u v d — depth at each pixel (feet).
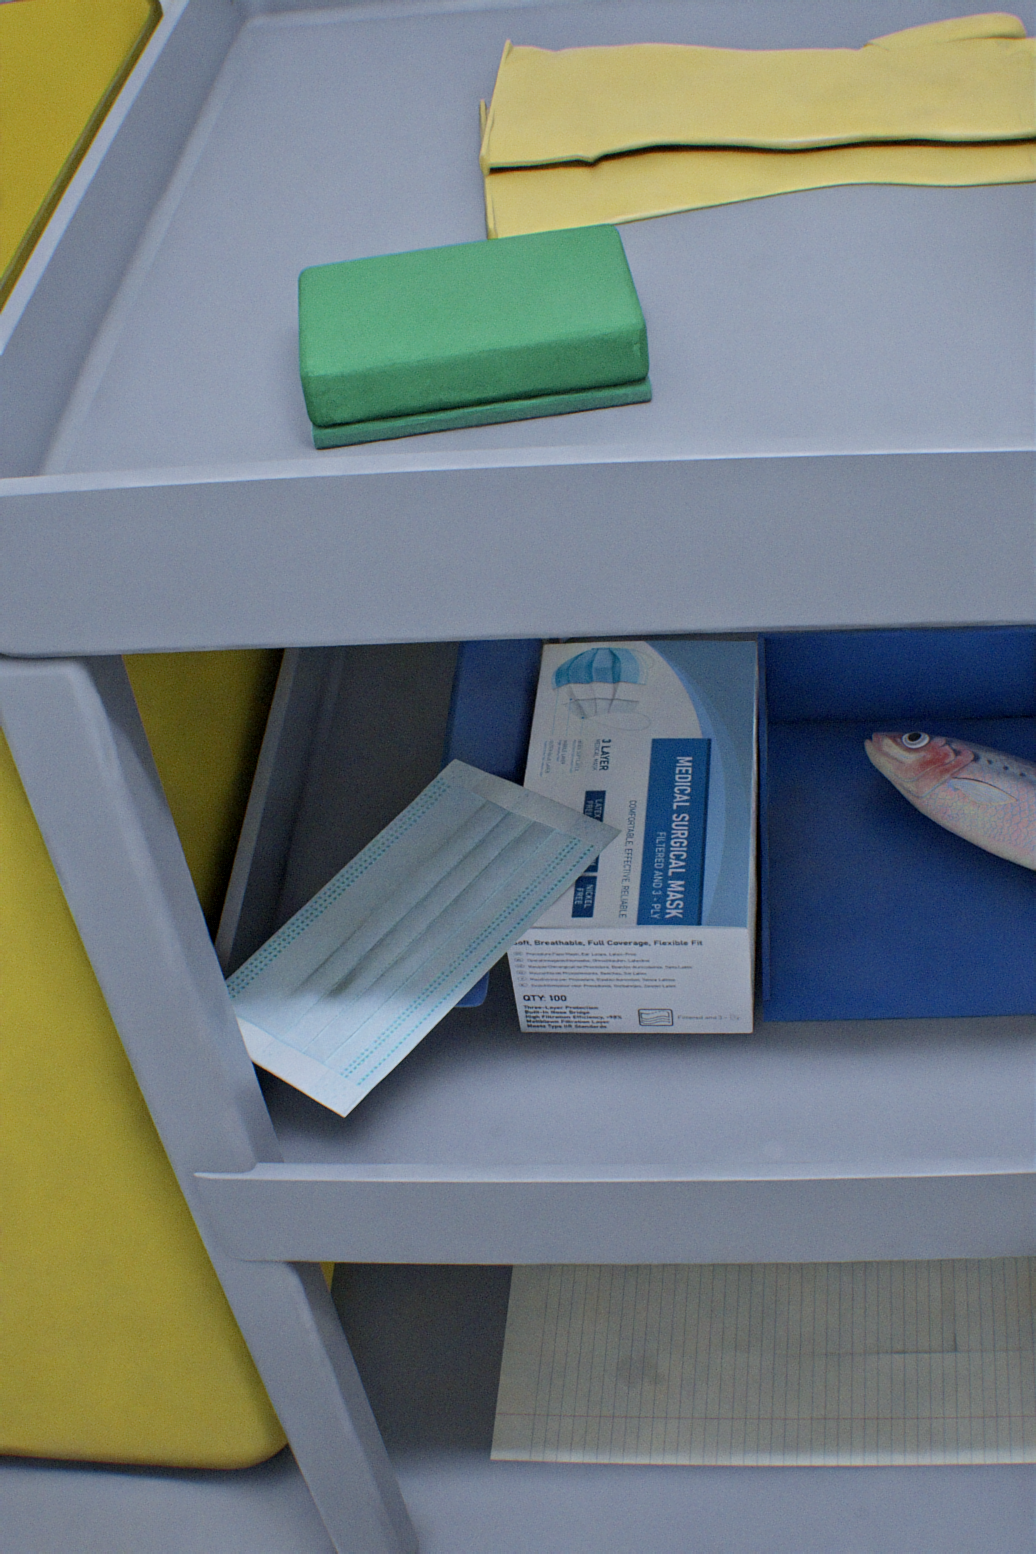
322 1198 2.648
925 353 2.201
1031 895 3.045
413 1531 3.574
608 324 2.113
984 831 3.045
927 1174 2.523
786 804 3.238
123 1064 2.777
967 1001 2.924
